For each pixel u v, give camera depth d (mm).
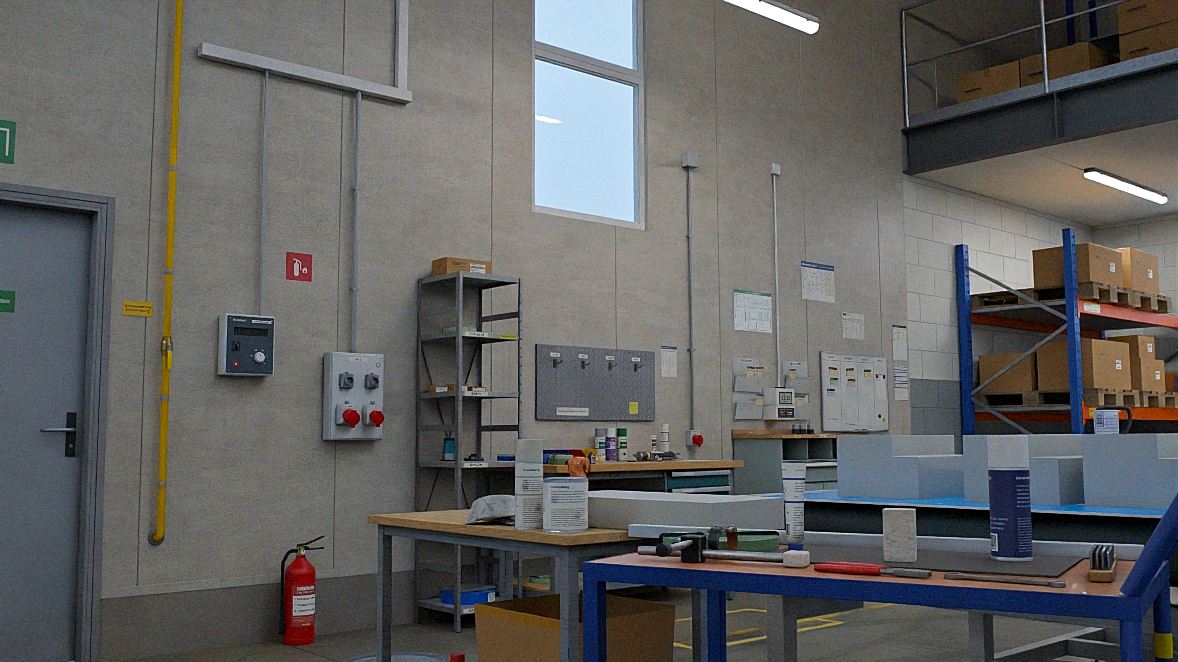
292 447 5509
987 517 2263
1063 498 2273
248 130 5483
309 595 5290
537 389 6557
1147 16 8382
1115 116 8147
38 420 4808
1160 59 7857
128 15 5124
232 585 5245
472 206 6367
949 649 5066
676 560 1835
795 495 1859
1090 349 9052
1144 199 10489
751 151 8090
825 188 8664
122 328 4999
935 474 2561
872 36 9282
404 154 6085
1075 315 9069
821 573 1649
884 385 8964
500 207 6503
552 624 2425
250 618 5293
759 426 7909
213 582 5185
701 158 7718
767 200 8169
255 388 5403
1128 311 9712
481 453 6227
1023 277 10723
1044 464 2293
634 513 2429
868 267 8972
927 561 1761
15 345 4770
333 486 5642
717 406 7628
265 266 5488
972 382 9736
